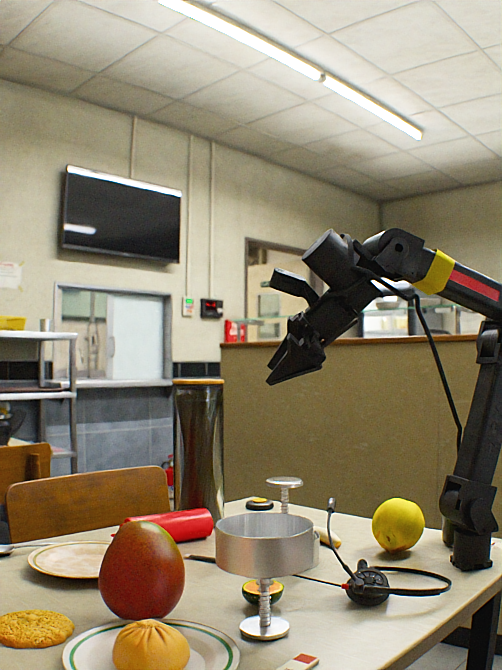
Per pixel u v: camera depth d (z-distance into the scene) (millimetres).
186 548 1005
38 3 2374
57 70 3091
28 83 3216
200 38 2844
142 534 694
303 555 636
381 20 2637
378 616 704
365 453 2265
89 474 1374
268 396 2619
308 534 646
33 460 1799
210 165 4347
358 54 3005
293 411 2519
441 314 5500
